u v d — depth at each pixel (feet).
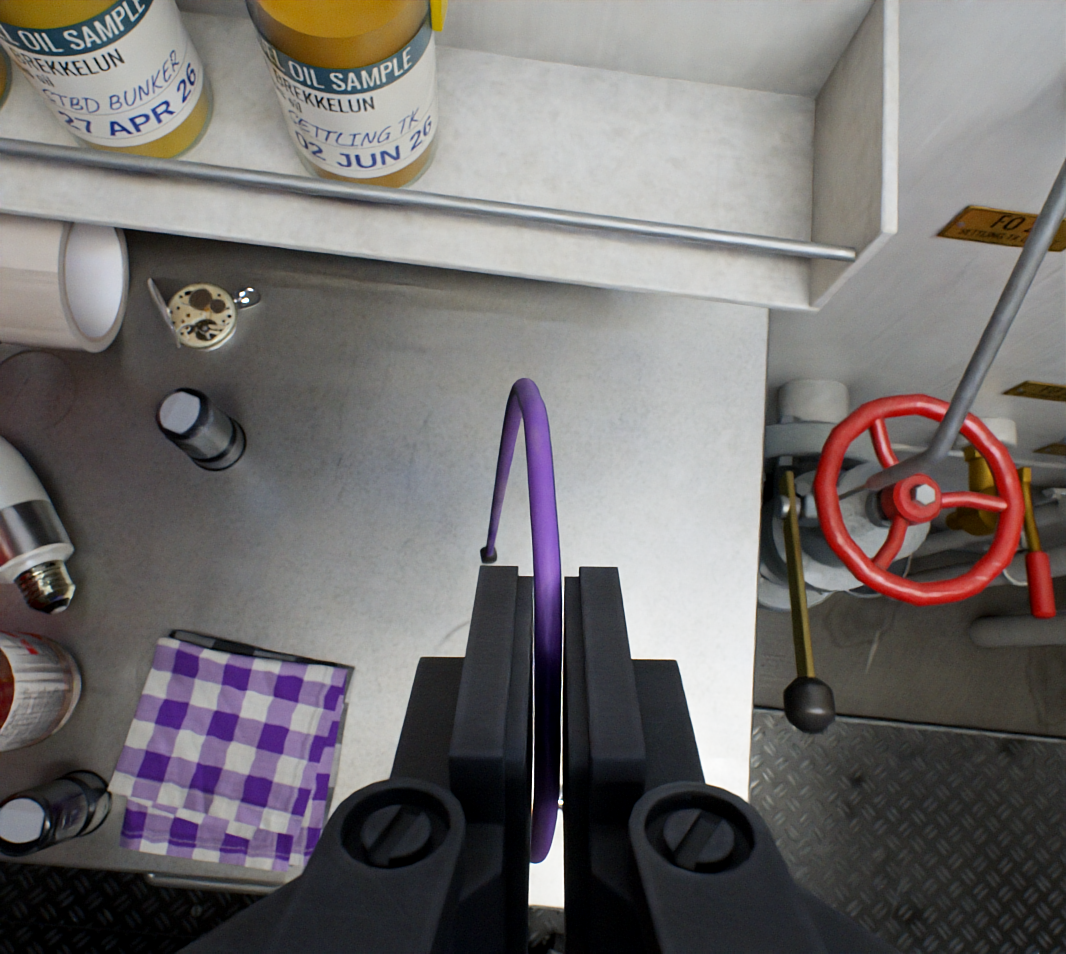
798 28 1.190
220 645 1.704
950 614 4.808
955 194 1.535
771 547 2.333
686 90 1.308
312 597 1.766
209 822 1.640
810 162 1.298
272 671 1.677
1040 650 4.802
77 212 1.196
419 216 1.232
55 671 1.569
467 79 1.285
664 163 1.279
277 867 1.641
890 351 2.244
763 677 4.659
